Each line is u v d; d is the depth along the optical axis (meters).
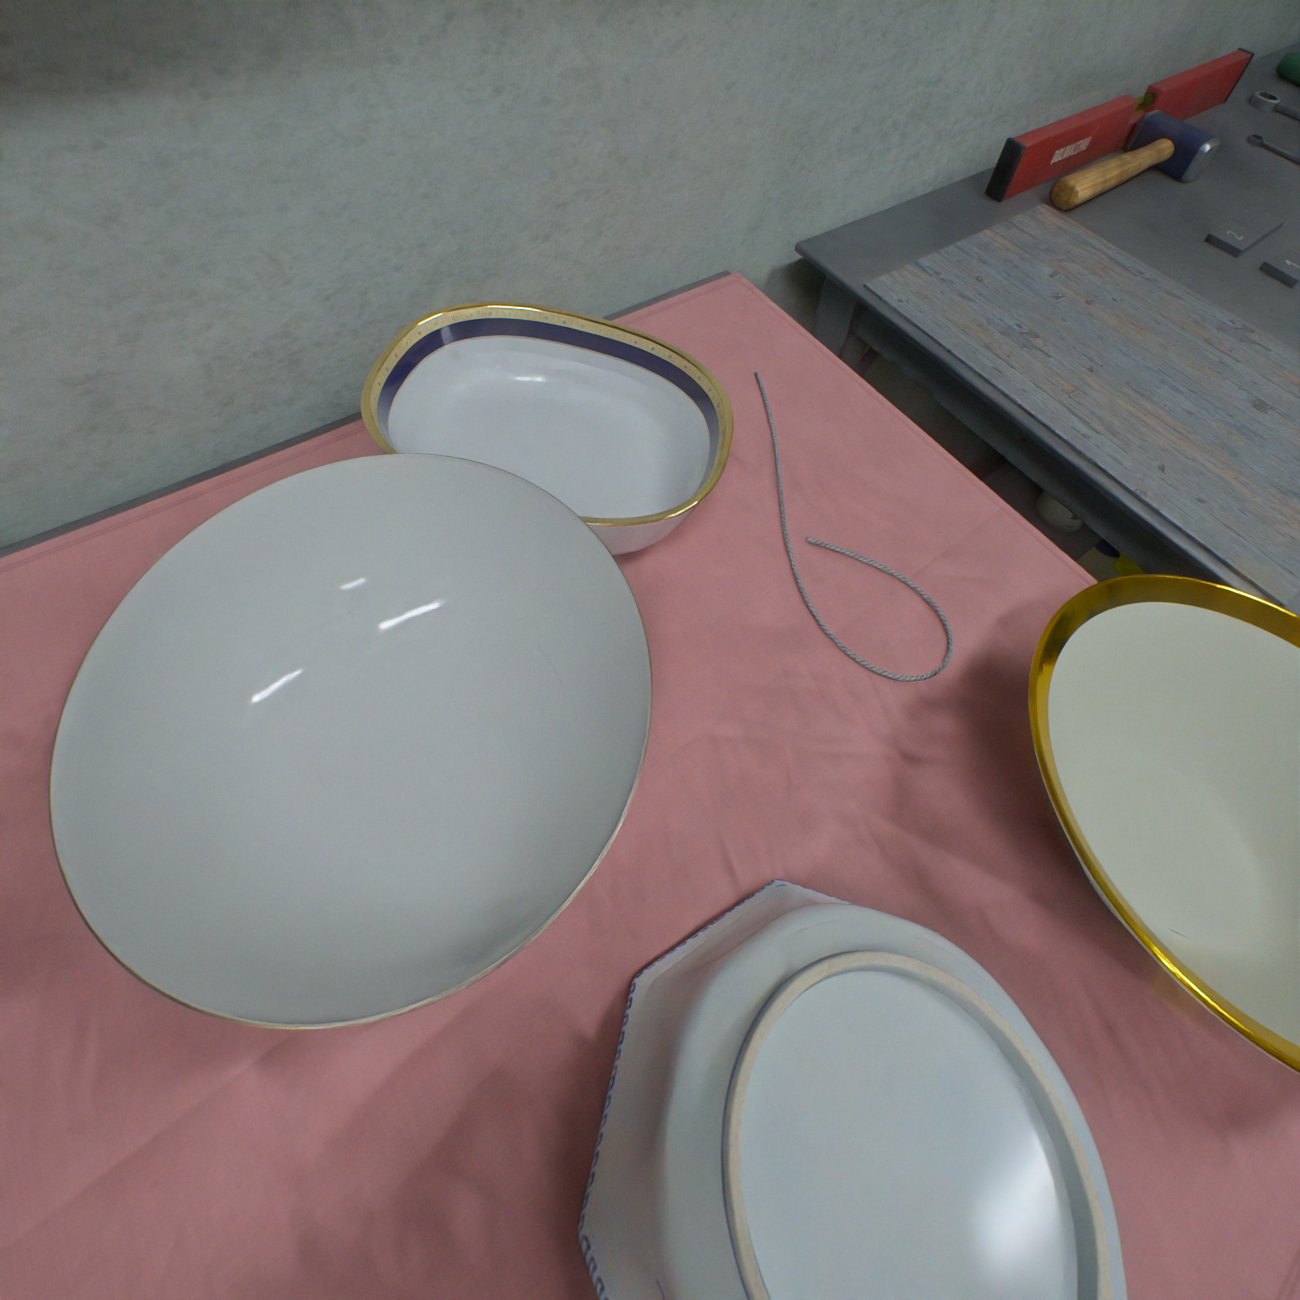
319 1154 0.287
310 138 0.421
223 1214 0.275
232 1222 0.274
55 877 0.335
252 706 0.362
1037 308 0.697
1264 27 1.175
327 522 0.379
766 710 0.421
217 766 0.340
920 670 0.447
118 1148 0.283
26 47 0.332
